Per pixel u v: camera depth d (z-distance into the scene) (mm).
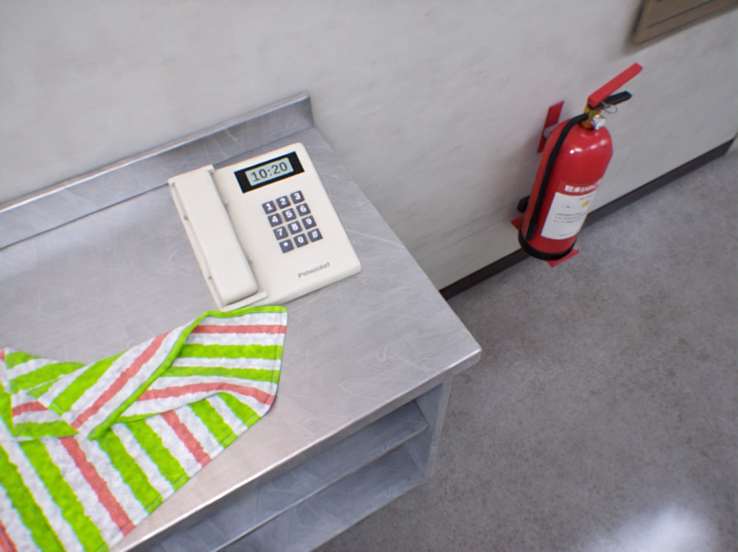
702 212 1896
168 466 604
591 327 1656
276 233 729
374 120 993
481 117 1146
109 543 562
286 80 836
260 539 1234
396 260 758
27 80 651
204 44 729
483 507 1380
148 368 651
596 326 1658
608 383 1558
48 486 593
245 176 754
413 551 1326
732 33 1431
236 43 751
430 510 1377
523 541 1336
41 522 573
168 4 670
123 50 682
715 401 1525
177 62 728
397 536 1345
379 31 858
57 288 738
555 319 1673
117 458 609
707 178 1983
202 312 716
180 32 702
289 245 725
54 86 671
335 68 866
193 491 593
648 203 1921
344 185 835
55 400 619
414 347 685
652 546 1327
